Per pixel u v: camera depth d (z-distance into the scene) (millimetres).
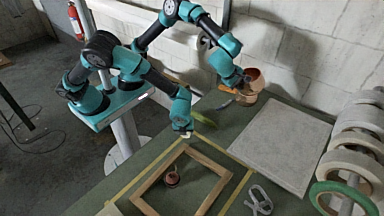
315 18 994
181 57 1780
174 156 937
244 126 1104
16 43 3600
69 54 3355
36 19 3678
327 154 443
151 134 2129
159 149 993
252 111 1188
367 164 386
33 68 3043
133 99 1303
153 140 1032
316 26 1009
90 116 1170
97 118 1158
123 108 1263
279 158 939
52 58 3260
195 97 1951
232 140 1035
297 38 1095
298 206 796
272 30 1159
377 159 433
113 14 1688
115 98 1286
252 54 1322
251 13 1185
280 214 775
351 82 1038
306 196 825
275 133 1048
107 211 756
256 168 902
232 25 1304
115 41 725
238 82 915
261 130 1063
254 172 904
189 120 903
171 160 921
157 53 1972
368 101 543
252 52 1314
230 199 817
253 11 1171
